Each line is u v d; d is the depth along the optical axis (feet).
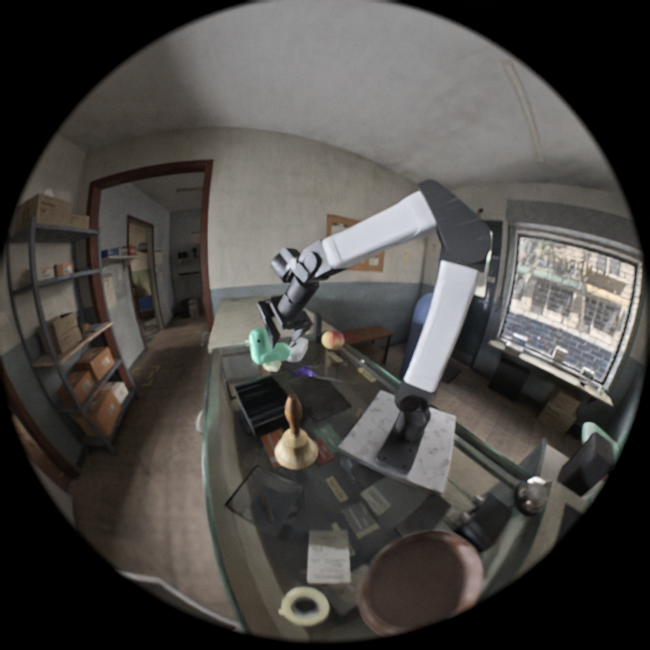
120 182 2.308
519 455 2.310
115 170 1.929
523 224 3.470
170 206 8.646
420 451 0.886
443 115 2.139
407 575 0.210
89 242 2.223
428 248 8.232
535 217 2.875
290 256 1.206
